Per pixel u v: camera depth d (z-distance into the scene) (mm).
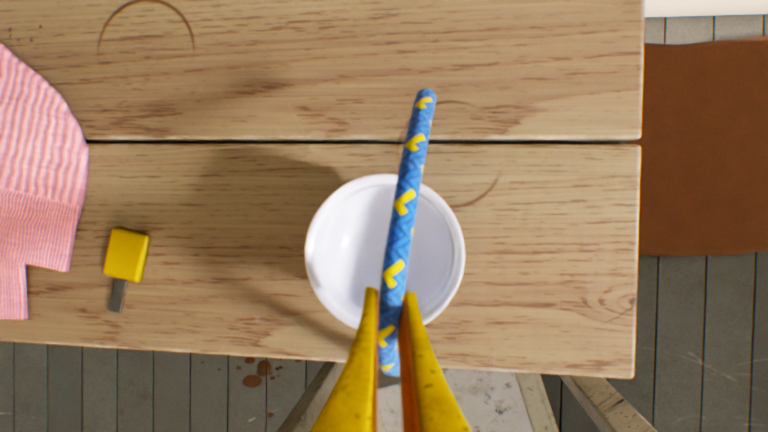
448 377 753
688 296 940
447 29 246
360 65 252
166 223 267
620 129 236
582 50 238
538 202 242
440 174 248
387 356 170
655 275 947
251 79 259
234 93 261
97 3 270
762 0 841
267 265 260
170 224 267
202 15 262
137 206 269
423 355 132
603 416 335
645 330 951
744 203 917
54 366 1117
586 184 239
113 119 270
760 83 909
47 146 268
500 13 242
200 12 262
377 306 156
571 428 973
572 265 240
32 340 279
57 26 273
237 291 263
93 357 1104
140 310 270
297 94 256
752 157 914
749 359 928
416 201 158
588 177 238
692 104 926
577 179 239
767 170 910
